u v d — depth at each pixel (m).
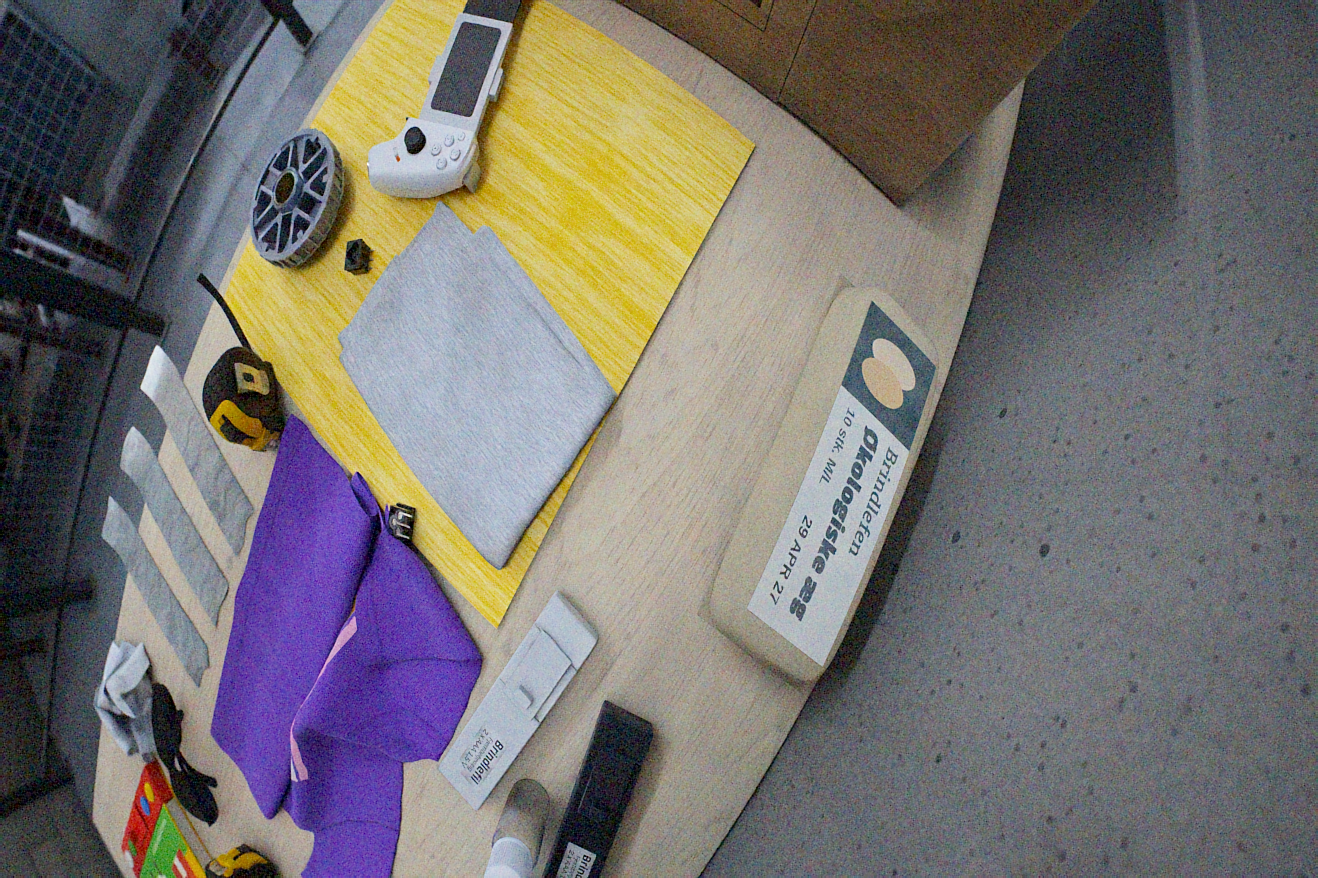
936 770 0.185
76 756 1.128
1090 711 0.117
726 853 0.318
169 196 1.250
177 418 0.341
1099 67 0.227
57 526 1.183
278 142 1.253
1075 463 0.175
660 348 0.345
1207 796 0.057
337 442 0.338
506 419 0.330
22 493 1.189
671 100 0.351
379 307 0.339
